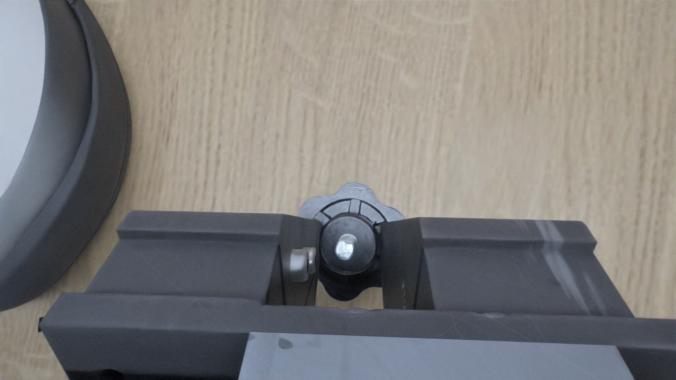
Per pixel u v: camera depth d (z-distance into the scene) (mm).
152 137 191
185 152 189
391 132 183
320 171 184
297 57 188
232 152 188
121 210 190
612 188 175
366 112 184
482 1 183
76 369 56
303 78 187
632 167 175
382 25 186
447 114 182
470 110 181
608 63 178
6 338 190
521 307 58
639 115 176
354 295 169
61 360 55
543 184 177
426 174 181
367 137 184
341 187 172
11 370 189
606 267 174
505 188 178
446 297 59
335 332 50
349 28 187
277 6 190
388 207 170
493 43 182
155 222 70
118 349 54
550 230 67
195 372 55
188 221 70
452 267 64
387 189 182
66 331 52
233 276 63
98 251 189
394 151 182
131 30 194
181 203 188
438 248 67
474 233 67
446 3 184
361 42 186
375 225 178
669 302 171
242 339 51
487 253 66
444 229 68
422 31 185
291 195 185
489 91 181
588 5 180
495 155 179
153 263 65
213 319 52
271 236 67
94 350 54
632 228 174
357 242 153
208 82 190
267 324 51
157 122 191
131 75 193
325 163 184
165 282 62
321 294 181
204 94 190
